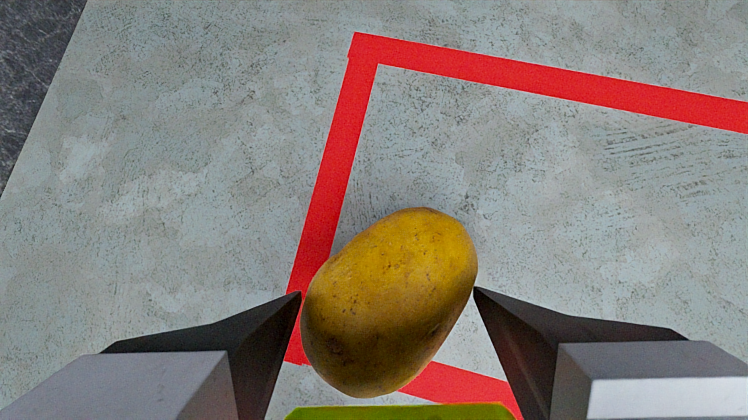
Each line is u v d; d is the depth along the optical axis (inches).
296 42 12.94
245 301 11.22
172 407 2.09
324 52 12.76
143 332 11.31
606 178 10.99
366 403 10.31
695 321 9.98
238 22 13.34
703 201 10.60
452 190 11.34
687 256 10.33
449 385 10.21
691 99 11.23
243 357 2.97
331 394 10.45
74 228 12.25
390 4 12.91
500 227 10.97
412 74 12.27
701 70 11.40
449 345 10.43
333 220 11.48
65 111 13.23
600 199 10.88
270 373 3.65
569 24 12.13
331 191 11.68
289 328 4.43
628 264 10.43
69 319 11.61
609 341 2.79
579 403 2.39
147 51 13.44
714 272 10.19
